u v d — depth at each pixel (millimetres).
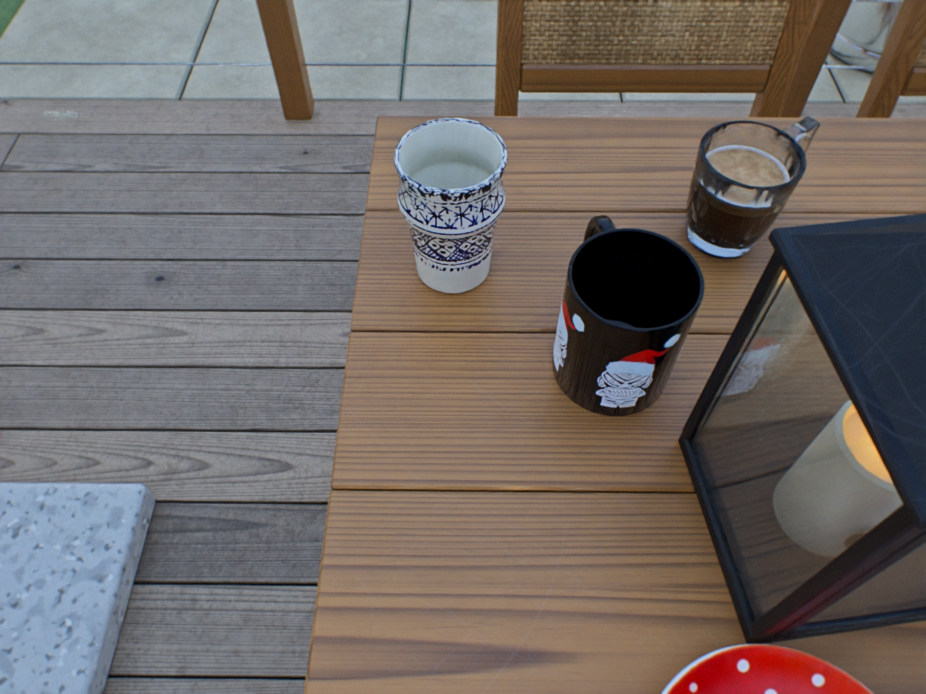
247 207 1699
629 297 534
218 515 1261
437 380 535
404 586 448
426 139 528
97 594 1119
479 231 518
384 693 413
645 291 521
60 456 1327
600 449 502
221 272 1583
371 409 521
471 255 545
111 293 1549
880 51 1940
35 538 1171
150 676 1126
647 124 705
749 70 981
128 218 1679
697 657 424
